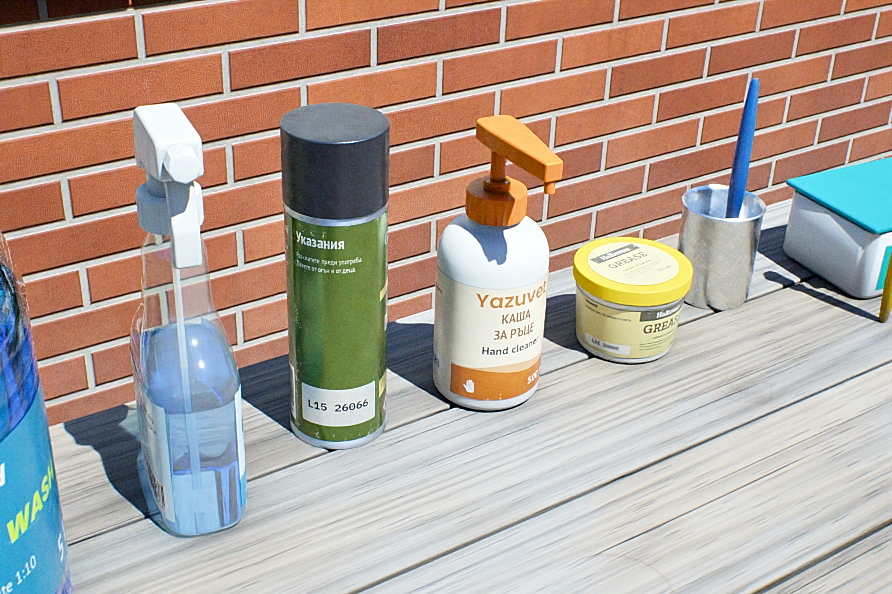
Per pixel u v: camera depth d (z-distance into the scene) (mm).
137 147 643
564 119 2254
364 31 1923
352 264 713
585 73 2234
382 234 722
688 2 2305
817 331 928
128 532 702
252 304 2032
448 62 2044
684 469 772
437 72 2040
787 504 745
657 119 2398
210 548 692
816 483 764
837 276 982
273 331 2082
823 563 699
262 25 1816
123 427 791
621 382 857
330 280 716
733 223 912
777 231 1079
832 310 958
